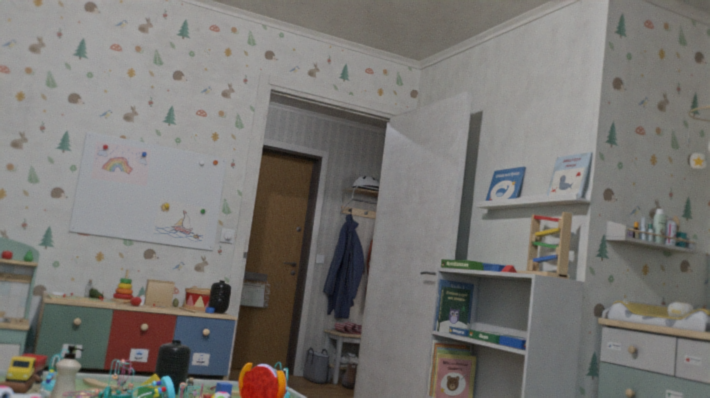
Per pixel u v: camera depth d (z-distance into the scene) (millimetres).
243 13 4221
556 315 2974
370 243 6735
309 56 4425
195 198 4043
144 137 3948
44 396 1845
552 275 3044
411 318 3954
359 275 6532
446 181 3859
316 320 6504
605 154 3172
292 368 6374
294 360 6387
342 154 6720
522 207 3537
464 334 3376
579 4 3413
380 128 6873
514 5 3660
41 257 3681
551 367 2946
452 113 3922
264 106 4261
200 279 4042
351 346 6647
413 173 4215
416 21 4043
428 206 3990
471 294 3680
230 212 4142
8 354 3263
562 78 3434
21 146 3670
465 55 4292
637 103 3279
